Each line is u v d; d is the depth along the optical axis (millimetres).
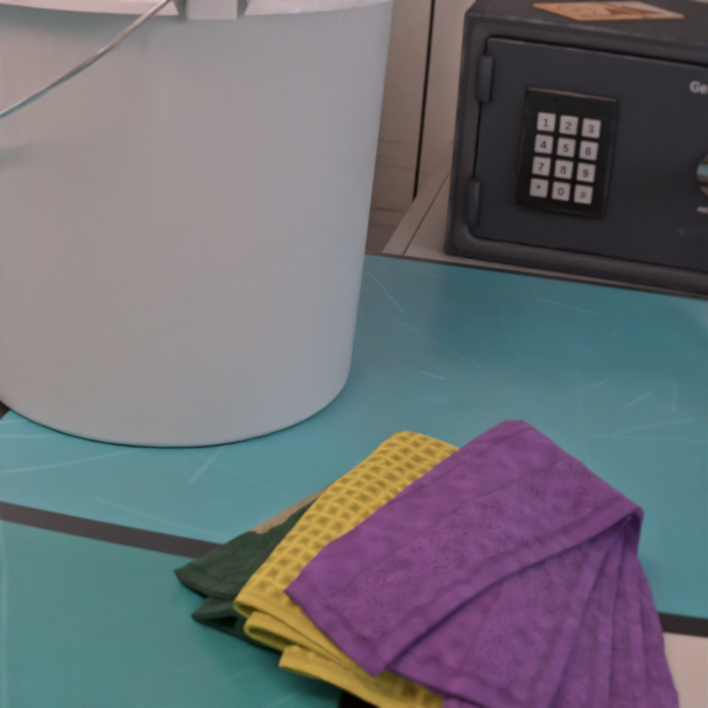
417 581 596
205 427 809
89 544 712
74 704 587
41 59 726
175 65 711
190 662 620
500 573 600
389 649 569
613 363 948
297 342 815
